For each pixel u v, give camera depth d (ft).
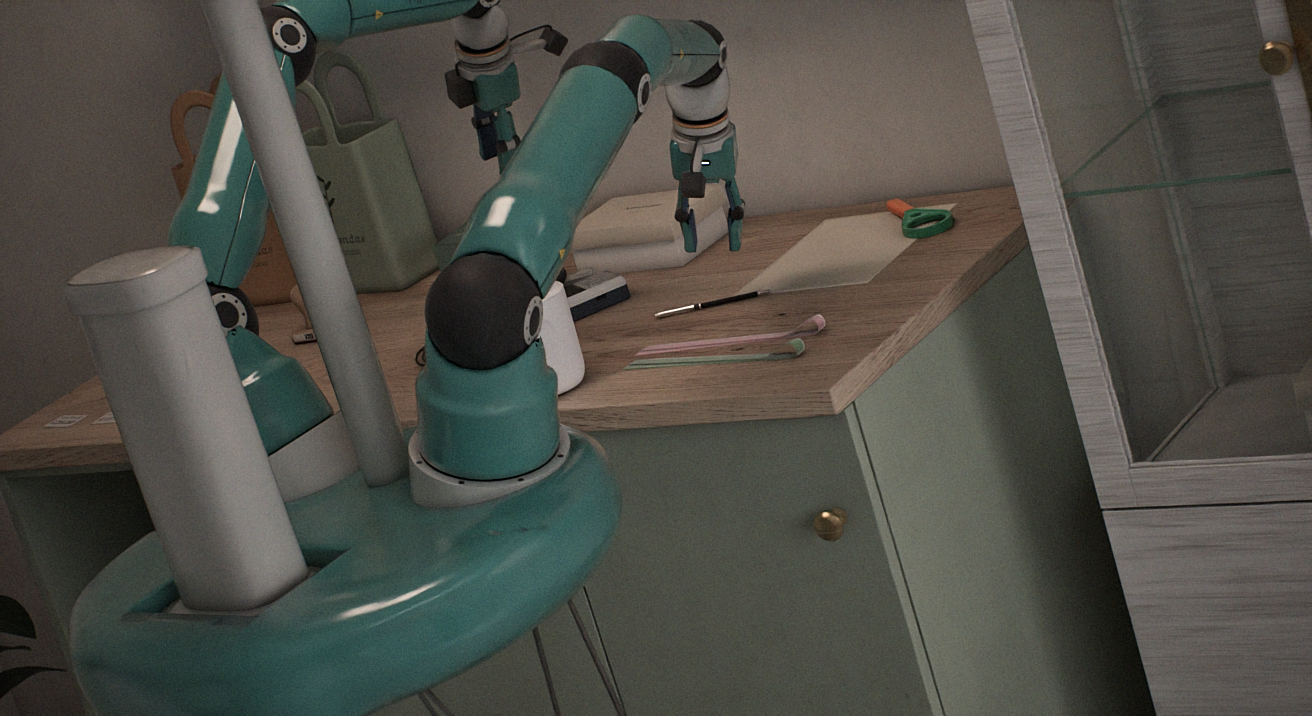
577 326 11.545
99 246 14.567
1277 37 9.428
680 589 10.749
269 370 9.753
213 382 8.803
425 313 9.050
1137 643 10.664
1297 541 10.135
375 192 12.755
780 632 10.575
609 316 11.542
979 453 10.724
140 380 8.802
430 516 9.123
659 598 10.821
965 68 11.534
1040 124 10.033
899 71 11.700
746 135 12.219
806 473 10.221
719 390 10.274
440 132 13.097
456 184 13.169
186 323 8.734
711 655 10.797
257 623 8.727
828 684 10.552
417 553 8.862
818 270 11.276
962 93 11.586
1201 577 10.403
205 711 8.755
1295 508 10.087
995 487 10.800
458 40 11.100
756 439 10.279
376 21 10.617
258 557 8.922
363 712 8.735
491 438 9.039
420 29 12.922
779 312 10.923
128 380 8.835
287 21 10.304
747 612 10.621
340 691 8.636
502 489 9.092
